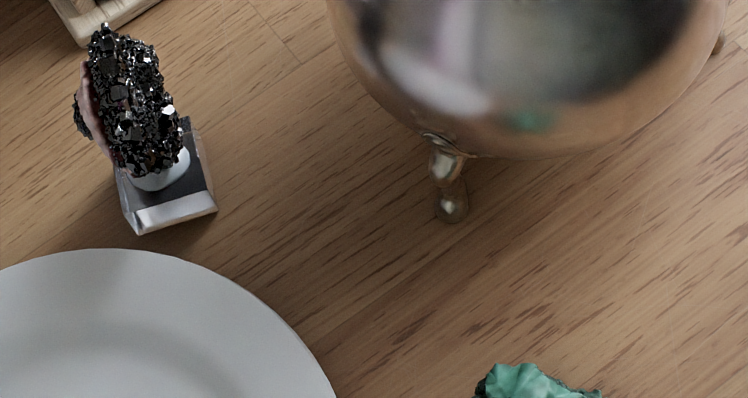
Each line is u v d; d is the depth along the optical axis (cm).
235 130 50.2
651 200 45.4
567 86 38.4
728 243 44.2
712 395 42.2
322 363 45.6
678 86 40.3
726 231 44.4
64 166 51.1
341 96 49.8
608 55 37.9
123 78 41.8
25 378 46.9
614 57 38.0
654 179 45.7
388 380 44.8
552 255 45.4
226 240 48.3
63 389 46.4
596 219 45.6
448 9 37.9
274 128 49.8
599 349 43.7
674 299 43.8
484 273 45.7
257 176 49.1
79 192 50.5
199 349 45.2
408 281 46.1
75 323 46.7
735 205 44.7
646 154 46.2
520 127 39.8
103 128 42.4
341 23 42.1
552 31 37.3
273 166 49.2
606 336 43.8
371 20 40.3
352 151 48.7
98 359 46.6
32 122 52.3
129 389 45.9
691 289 43.8
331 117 49.5
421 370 44.7
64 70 53.0
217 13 52.6
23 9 54.7
